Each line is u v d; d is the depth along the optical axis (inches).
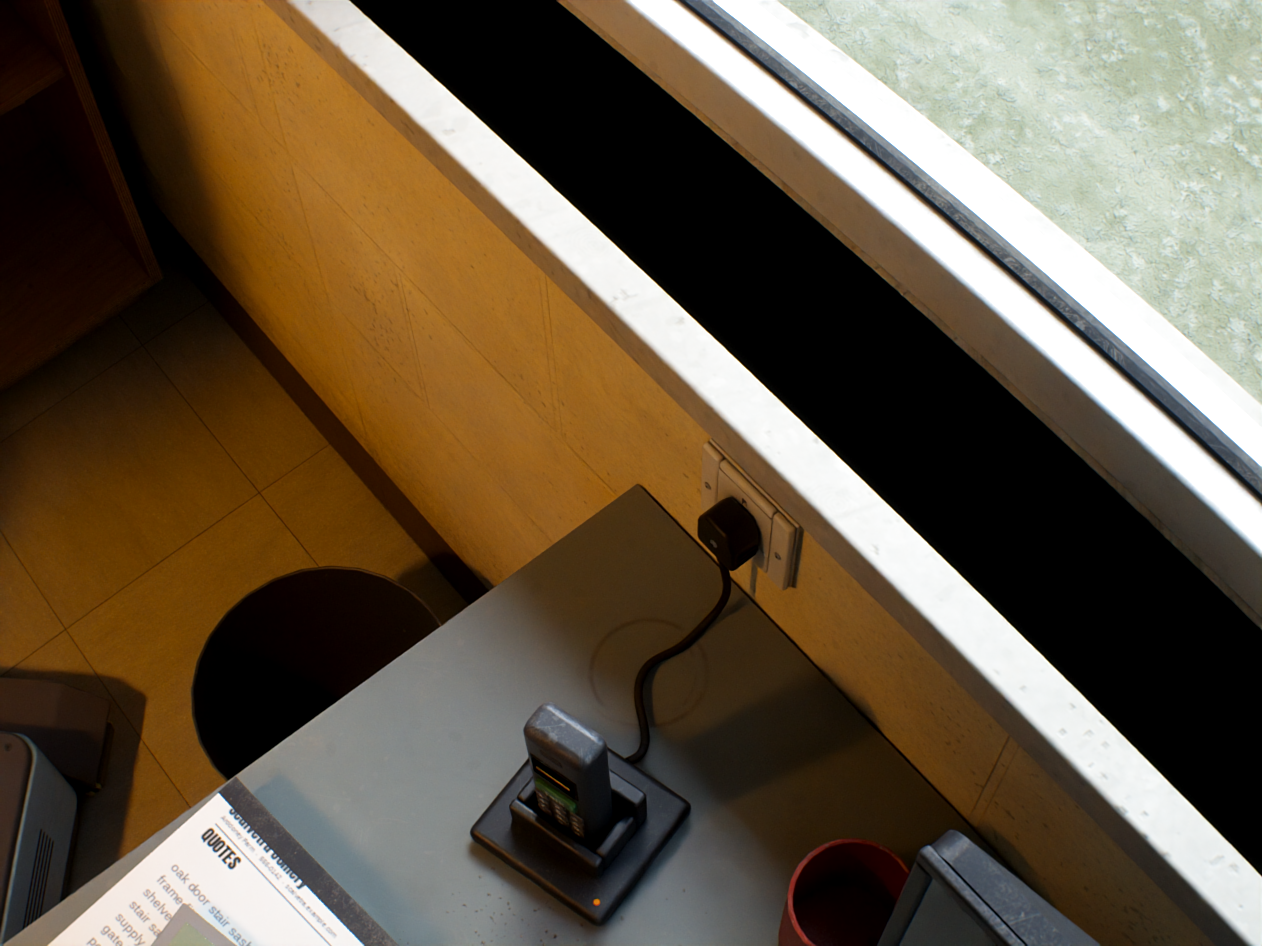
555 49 44.63
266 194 65.75
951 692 40.37
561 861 43.36
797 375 39.24
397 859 44.18
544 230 41.52
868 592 37.78
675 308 40.25
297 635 71.61
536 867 43.29
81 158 83.47
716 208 41.74
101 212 87.95
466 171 42.64
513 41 44.83
